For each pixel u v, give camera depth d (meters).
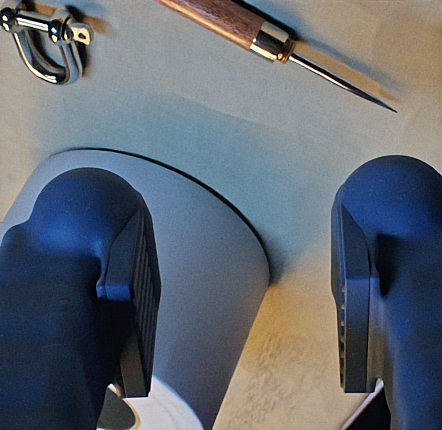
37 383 0.181
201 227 0.451
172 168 0.462
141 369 0.217
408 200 0.210
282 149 0.418
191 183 0.458
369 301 0.201
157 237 0.438
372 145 0.393
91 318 0.203
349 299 0.201
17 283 0.209
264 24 0.350
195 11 0.347
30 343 0.192
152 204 0.446
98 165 0.459
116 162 0.459
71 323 0.196
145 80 0.414
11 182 0.534
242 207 0.468
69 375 0.185
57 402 0.179
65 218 0.215
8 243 0.222
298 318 0.540
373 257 0.204
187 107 0.418
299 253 0.483
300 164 0.422
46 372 0.183
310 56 0.364
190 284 0.437
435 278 0.199
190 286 0.437
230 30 0.349
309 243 0.472
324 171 0.420
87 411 0.193
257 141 0.420
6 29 0.392
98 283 0.203
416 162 0.217
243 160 0.435
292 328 0.553
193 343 0.432
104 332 0.209
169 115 0.428
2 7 0.388
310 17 0.347
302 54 0.356
